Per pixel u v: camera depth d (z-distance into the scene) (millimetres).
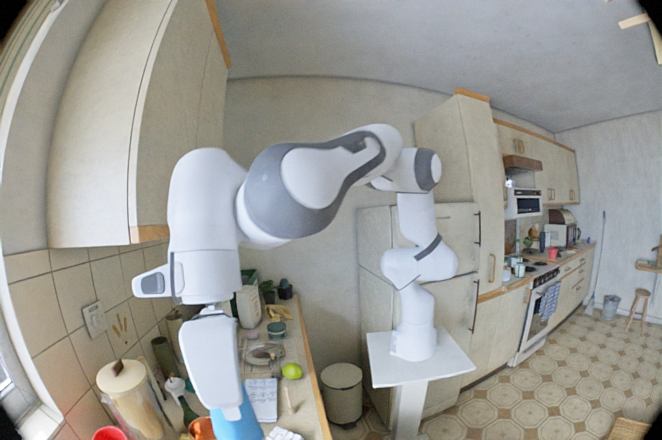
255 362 739
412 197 607
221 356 156
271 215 203
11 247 112
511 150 1569
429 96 1738
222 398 141
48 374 123
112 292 464
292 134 1525
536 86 1275
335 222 1603
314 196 209
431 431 1017
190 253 209
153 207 351
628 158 1031
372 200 1652
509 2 554
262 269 1513
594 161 1614
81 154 253
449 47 1103
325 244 1594
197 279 206
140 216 305
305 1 780
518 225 1888
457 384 1157
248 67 1306
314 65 1392
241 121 1449
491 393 1191
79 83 229
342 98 1586
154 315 685
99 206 271
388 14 880
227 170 265
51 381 122
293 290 1558
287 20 910
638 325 697
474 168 1163
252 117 1463
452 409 1169
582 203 1913
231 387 148
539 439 557
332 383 1205
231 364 156
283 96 1500
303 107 1532
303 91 1527
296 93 1517
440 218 1061
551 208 2179
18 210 138
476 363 1243
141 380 273
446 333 813
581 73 805
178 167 232
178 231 217
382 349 776
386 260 726
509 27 745
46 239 229
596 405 447
